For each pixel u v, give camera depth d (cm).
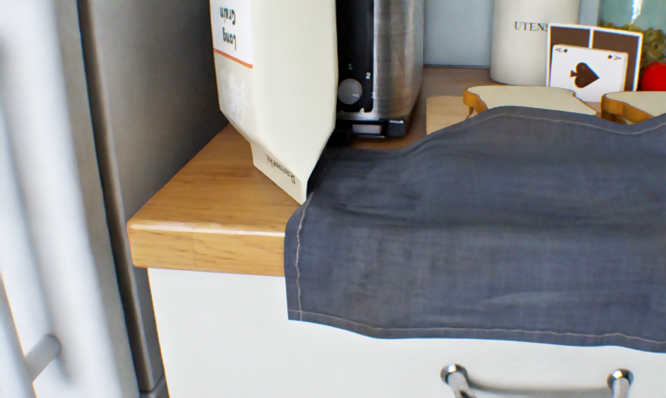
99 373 44.3
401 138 57.8
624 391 40.9
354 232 39.2
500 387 44.7
